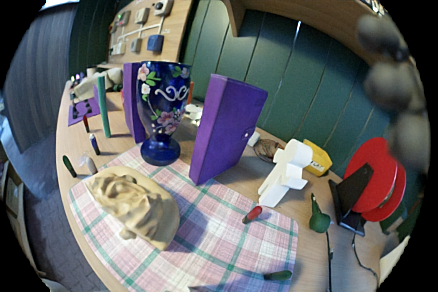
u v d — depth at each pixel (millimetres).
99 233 77
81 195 97
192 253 101
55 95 761
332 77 233
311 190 227
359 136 232
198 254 101
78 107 254
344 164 294
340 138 283
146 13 377
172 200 122
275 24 251
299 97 324
